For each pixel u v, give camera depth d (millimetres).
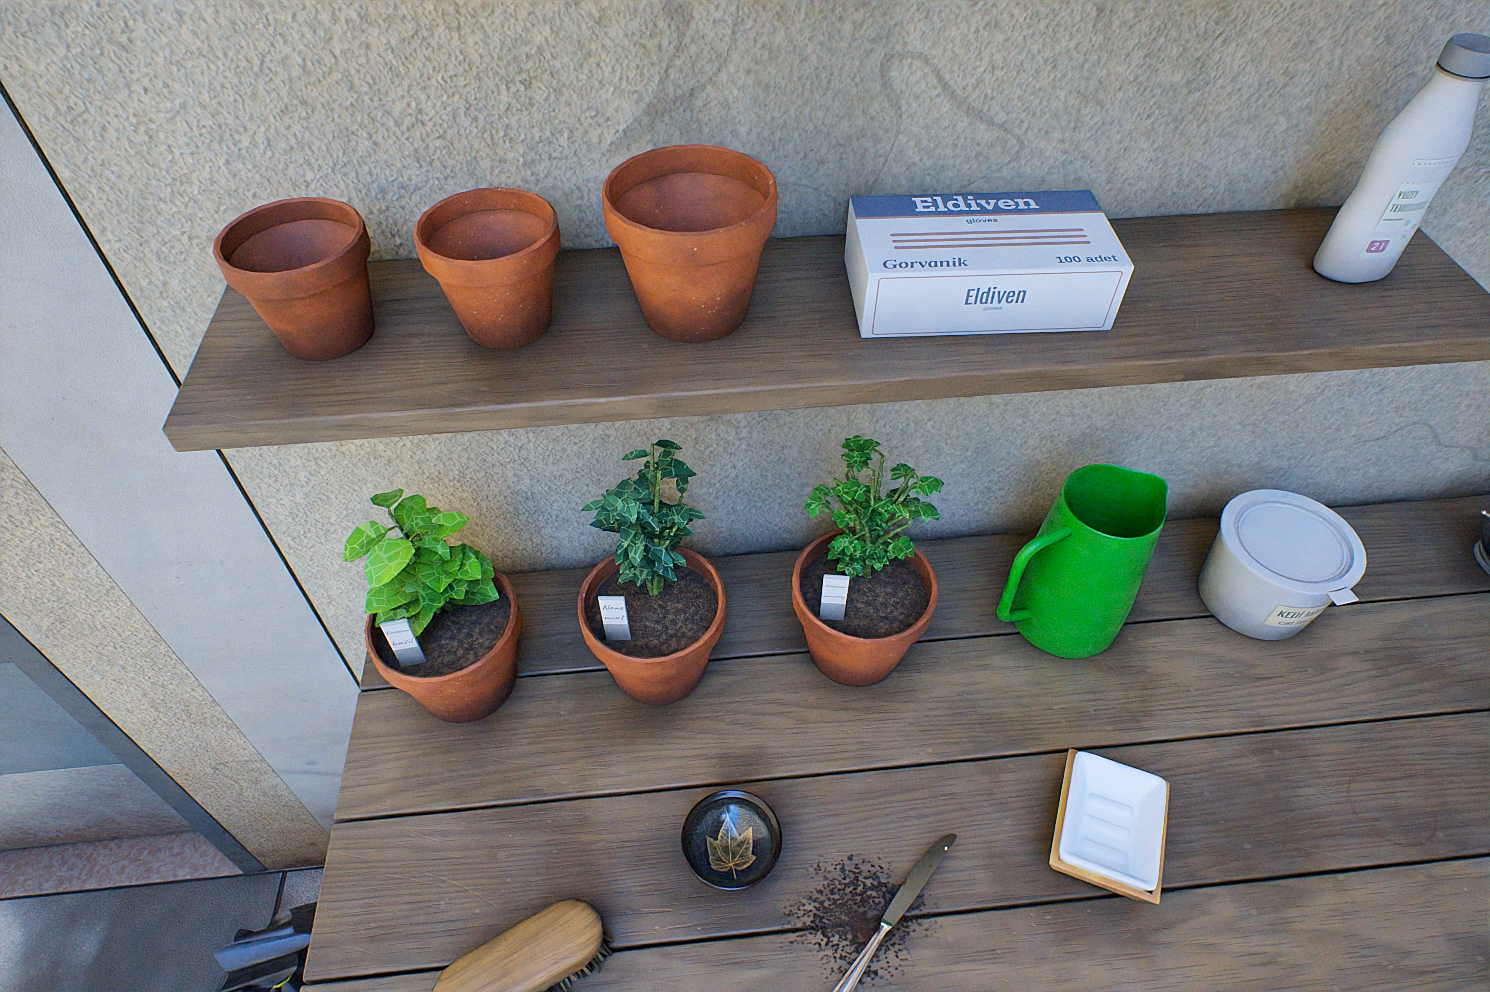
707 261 645
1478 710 1002
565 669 1030
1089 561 927
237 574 1093
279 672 1251
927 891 869
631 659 891
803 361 710
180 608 1129
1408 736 975
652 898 865
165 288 803
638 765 953
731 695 1007
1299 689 1012
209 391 687
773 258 802
